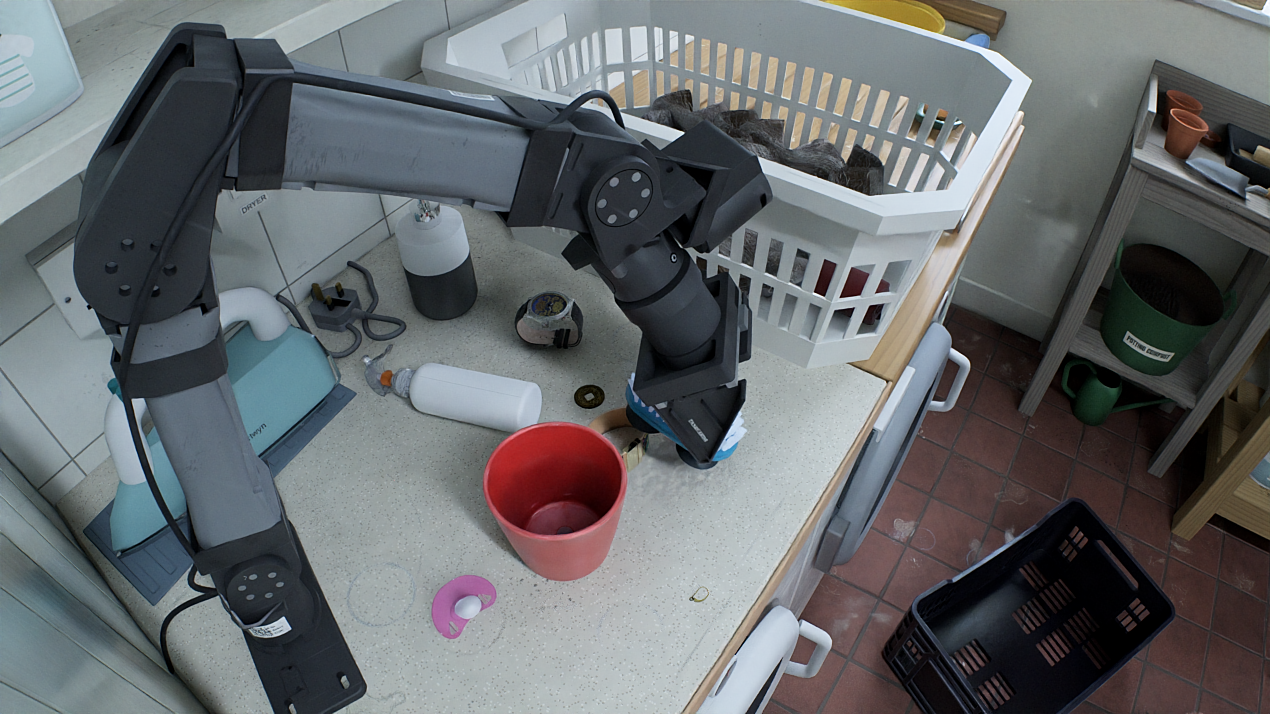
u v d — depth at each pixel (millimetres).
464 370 688
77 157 334
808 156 892
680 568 599
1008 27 1578
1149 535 1581
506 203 389
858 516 1064
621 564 601
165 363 330
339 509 635
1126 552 1320
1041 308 1998
